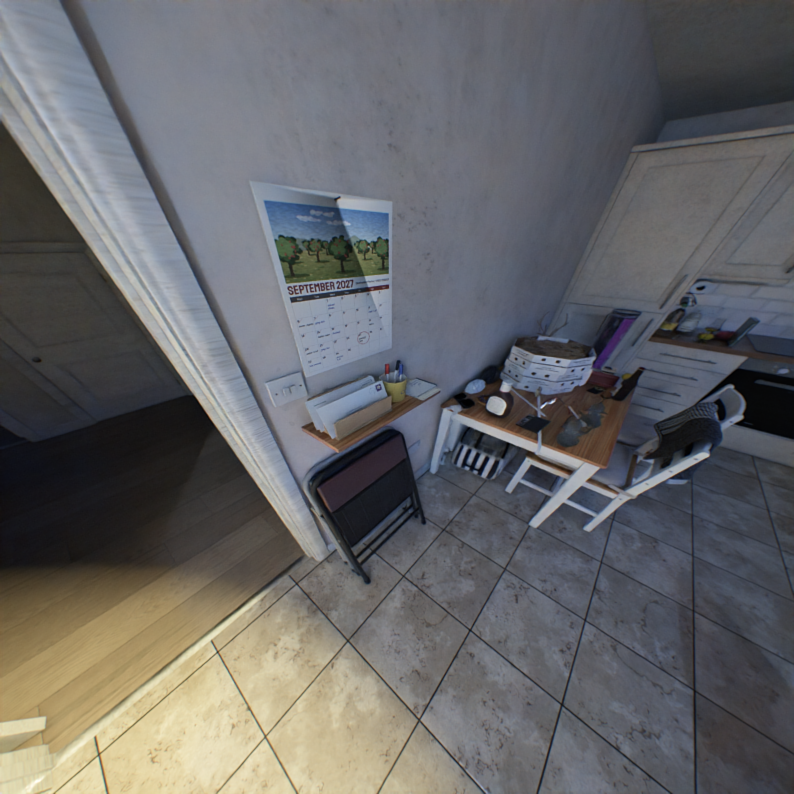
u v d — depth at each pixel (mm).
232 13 300
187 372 494
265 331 515
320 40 362
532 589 1188
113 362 2089
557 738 832
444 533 1410
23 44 225
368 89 432
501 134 700
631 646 1024
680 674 959
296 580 1207
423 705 887
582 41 740
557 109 817
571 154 1024
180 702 886
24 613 1089
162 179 325
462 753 805
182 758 791
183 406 2434
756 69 1179
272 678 937
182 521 1450
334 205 481
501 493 1638
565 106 838
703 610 1128
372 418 740
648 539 1395
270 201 409
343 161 460
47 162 289
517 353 1432
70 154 268
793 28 954
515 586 1197
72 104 252
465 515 1504
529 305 1603
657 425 1280
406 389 892
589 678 947
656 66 1166
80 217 323
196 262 388
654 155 1456
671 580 1227
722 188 1390
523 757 800
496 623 1080
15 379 1775
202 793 741
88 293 1816
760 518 1511
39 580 1193
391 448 1030
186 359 452
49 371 1867
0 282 1552
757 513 1539
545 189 1018
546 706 889
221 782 757
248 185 386
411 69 463
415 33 439
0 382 1737
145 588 1172
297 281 502
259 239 430
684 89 1339
